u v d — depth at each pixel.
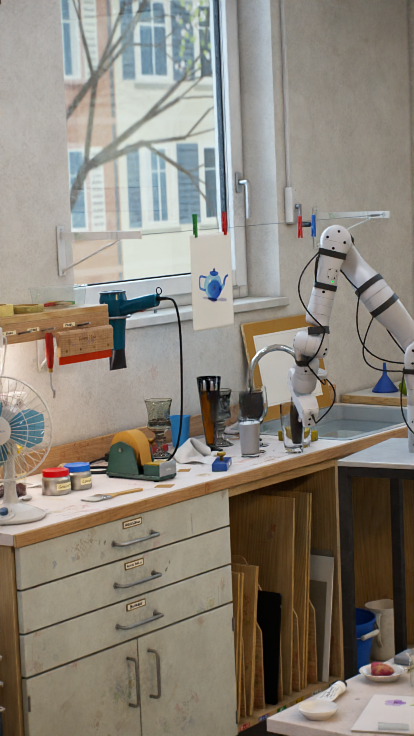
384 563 6.312
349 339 6.492
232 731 5.006
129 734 4.628
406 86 6.757
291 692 5.338
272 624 5.258
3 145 4.970
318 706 3.202
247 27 6.070
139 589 4.639
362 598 6.389
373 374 6.639
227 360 5.878
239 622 5.083
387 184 6.670
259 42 6.046
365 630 5.658
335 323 6.410
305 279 6.240
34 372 5.109
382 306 5.001
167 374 5.617
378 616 6.031
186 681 4.821
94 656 4.500
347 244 5.005
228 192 6.074
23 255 5.053
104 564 4.537
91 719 4.500
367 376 6.604
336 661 5.513
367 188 6.555
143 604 4.652
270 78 6.035
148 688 4.686
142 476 4.910
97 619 4.505
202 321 5.263
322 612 5.478
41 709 4.343
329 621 5.464
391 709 3.183
